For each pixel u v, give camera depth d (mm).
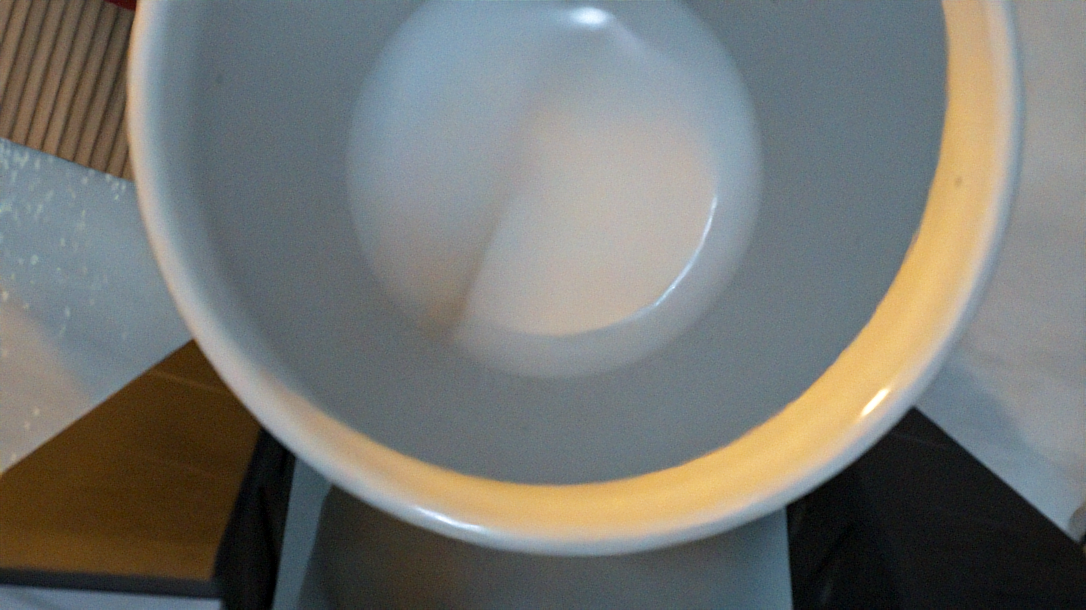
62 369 173
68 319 172
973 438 180
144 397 110
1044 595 101
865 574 108
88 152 167
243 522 98
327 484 176
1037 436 180
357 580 178
